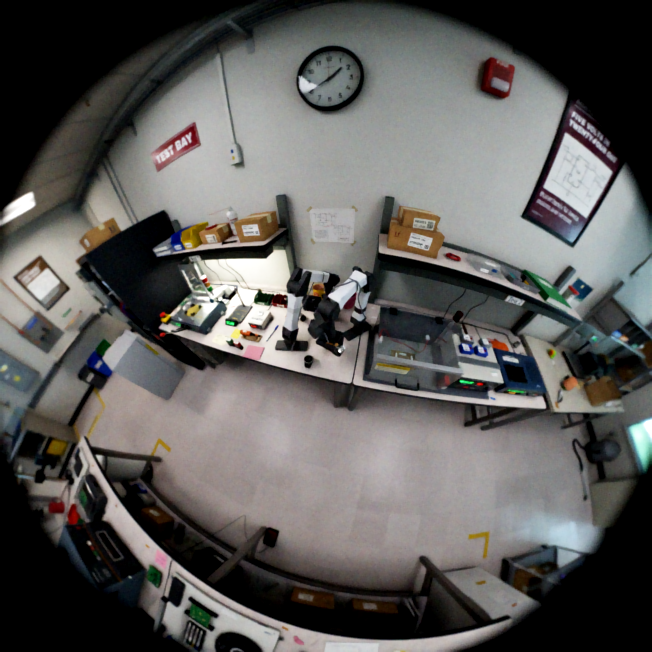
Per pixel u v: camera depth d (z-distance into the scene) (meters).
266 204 0.847
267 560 0.663
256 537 0.683
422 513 0.885
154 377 1.344
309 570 0.628
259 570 0.521
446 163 0.458
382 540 0.781
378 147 0.500
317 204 0.805
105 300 1.026
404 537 0.772
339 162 0.598
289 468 1.212
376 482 1.116
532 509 0.558
